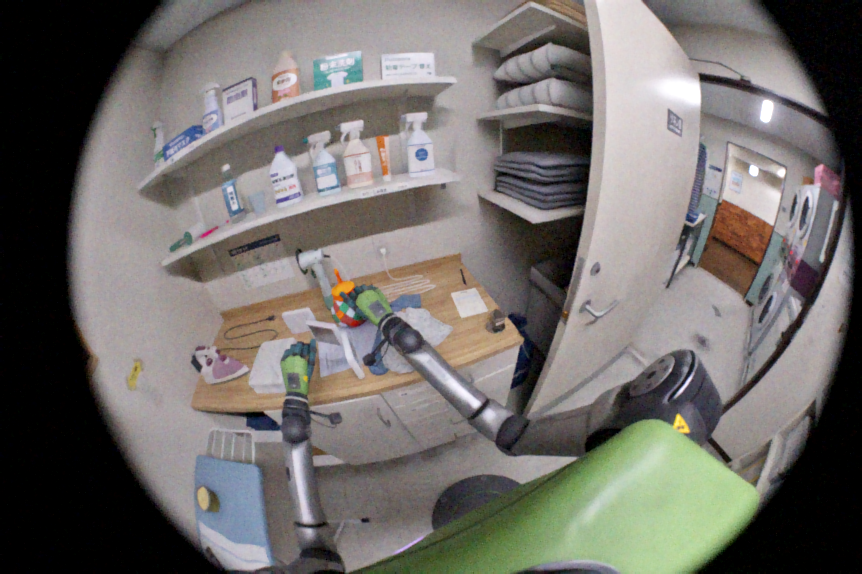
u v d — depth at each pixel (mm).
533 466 856
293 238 772
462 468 891
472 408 403
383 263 990
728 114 976
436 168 891
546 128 984
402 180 687
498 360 693
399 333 494
